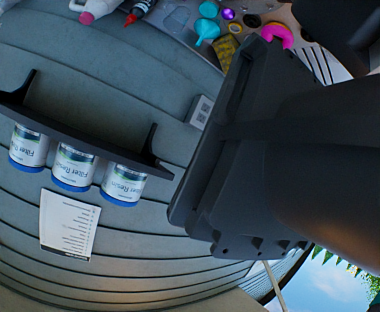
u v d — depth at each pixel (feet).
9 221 0.839
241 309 2.762
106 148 0.969
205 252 2.485
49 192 1.124
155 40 1.406
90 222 1.390
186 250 2.220
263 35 1.065
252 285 5.077
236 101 0.201
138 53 1.346
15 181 0.908
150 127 1.594
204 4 0.969
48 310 0.827
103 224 1.513
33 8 0.509
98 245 1.495
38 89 0.930
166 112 1.669
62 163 0.836
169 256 2.085
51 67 0.937
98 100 1.275
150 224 1.812
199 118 1.664
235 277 3.572
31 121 0.608
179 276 2.272
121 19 1.152
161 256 2.008
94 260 1.467
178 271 2.261
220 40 1.435
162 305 2.311
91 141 0.953
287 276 11.694
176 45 1.529
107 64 1.239
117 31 1.188
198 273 2.523
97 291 1.506
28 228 0.999
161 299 2.256
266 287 7.639
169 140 1.733
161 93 1.586
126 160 0.977
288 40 0.958
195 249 2.318
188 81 1.688
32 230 1.031
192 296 2.714
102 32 1.095
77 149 0.867
